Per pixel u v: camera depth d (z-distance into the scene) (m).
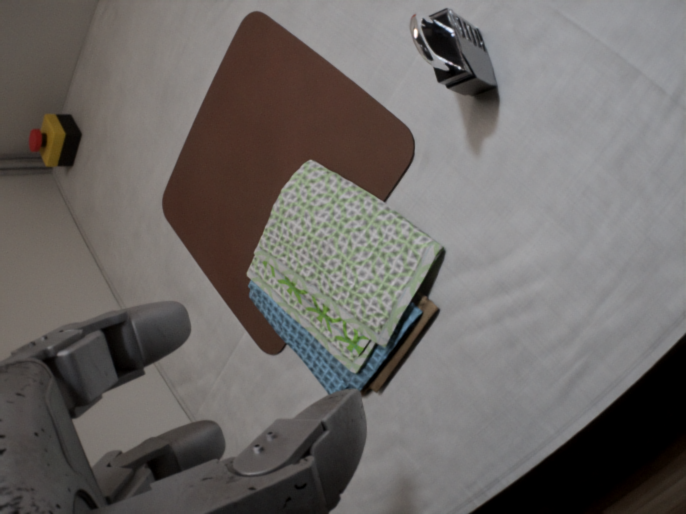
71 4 0.690
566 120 0.334
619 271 0.324
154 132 0.638
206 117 0.563
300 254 0.449
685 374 0.940
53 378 0.126
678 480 0.953
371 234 0.422
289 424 0.131
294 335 0.496
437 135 0.398
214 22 0.545
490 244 0.383
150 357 0.190
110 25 0.698
